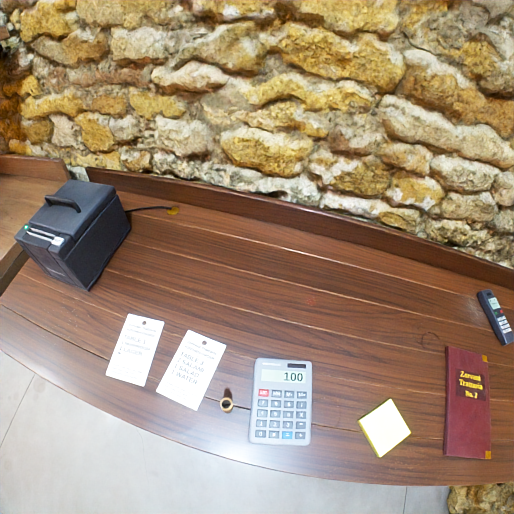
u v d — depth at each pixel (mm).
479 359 439
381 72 354
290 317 500
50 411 1019
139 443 1006
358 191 564
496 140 361
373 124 448
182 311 492
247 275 552
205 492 904
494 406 384
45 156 721
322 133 481
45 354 406
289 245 611
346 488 929
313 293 536
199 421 375
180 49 398
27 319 443
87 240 456
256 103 462
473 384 406
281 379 410
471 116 356
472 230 555
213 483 932
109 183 678
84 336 439
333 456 349
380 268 588
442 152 433
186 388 405
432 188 496
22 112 566
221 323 483
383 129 449
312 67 385
